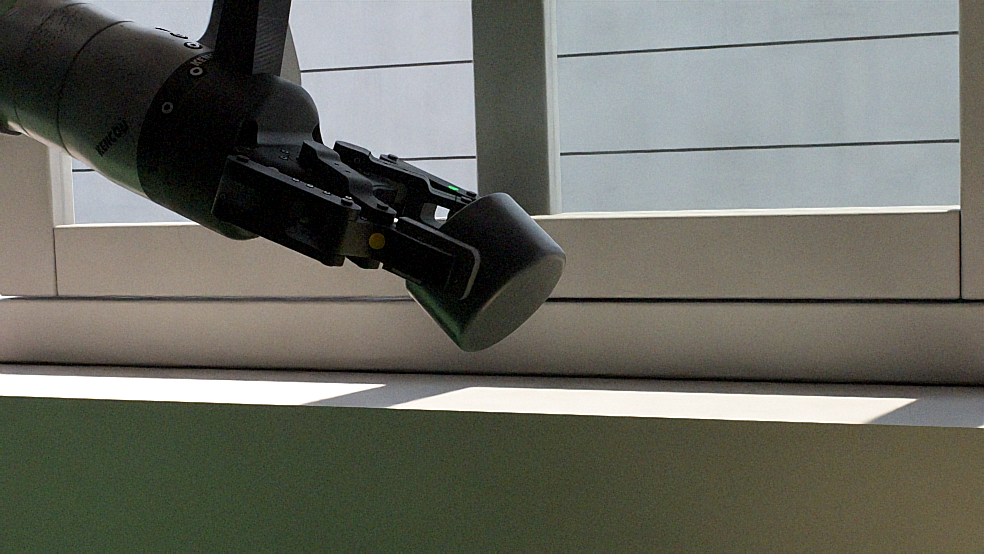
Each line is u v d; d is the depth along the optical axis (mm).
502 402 874
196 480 919
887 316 886
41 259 1110
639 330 942
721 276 924
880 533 770
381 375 1002
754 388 895
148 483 932
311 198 556
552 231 962
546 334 965
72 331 1101
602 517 825
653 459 811
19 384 1016
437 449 858
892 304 885
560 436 830
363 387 951
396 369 1007
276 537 902
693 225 928
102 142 631
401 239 563
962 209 869
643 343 942
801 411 811
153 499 932
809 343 904
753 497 793
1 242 1122
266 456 900
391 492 871
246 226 566
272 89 618
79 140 641
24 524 970
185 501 924
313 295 1030
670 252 935
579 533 830
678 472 807
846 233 894
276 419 895
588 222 953
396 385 954
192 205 621
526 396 893
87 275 1096
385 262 567
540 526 839
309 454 889
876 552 772
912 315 881
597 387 919
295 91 629
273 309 1037
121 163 632
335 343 1022
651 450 811
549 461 833
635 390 902
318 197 555
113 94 625
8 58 651
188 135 610
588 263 955
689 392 888
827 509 779
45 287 1111
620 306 946
